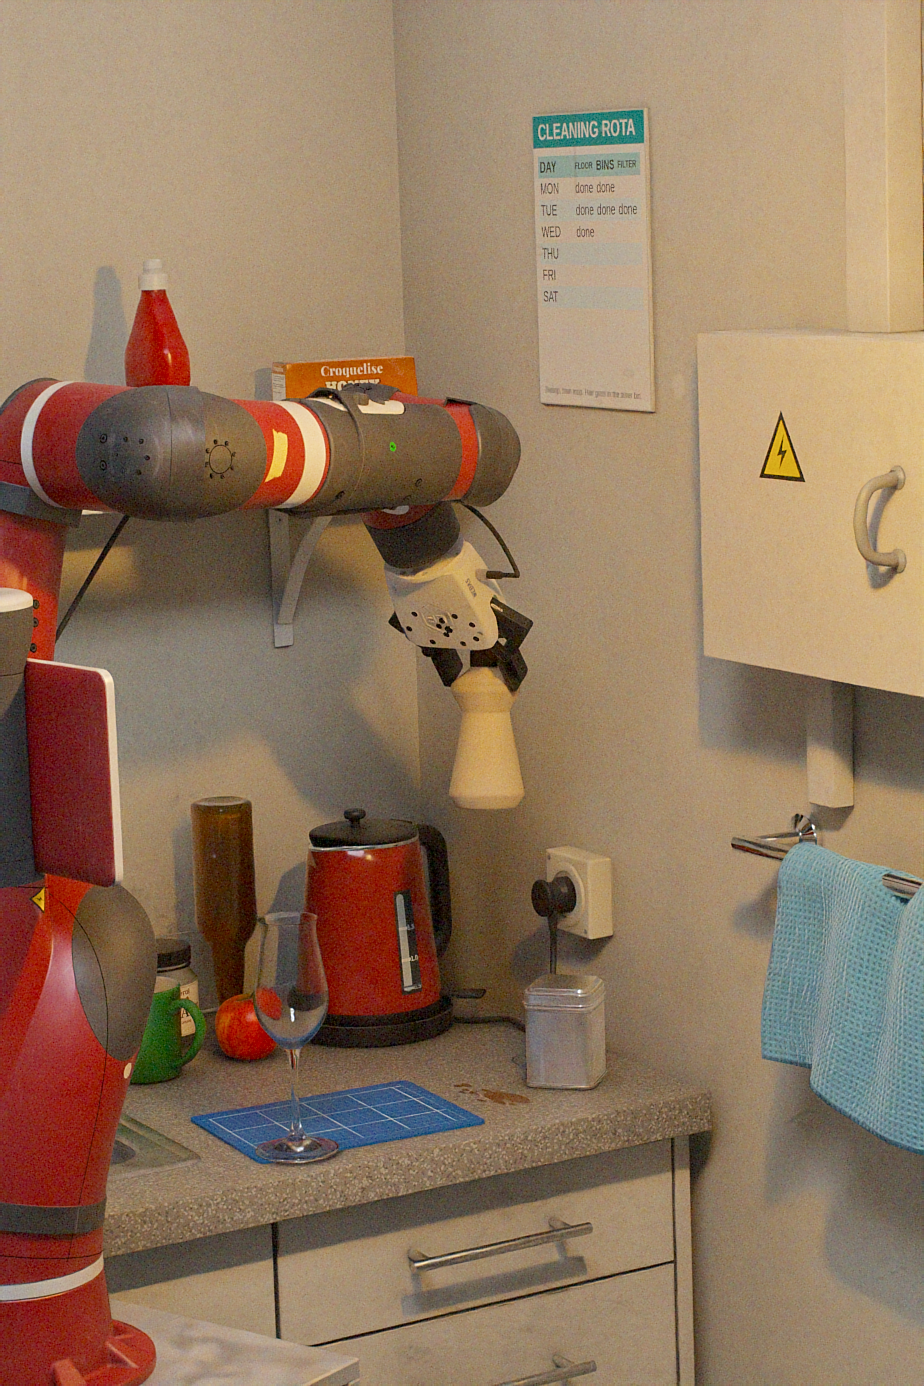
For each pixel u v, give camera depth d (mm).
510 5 3366
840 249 2929
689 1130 3217
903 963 2806
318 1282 3067
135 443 2528
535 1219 3184
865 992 2864
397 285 3622
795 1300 3172
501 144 3411
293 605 3581
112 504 2572
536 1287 3195
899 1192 3006
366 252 3597
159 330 3291
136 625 3509
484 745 3134
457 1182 3085
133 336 3313
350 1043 3429
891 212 2800
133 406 2546
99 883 2388
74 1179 2444
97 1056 2442
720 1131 3254
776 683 3087
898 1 2777
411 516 2978
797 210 2978
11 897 2424
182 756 3556
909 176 2806
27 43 3367
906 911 2817
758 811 3136
